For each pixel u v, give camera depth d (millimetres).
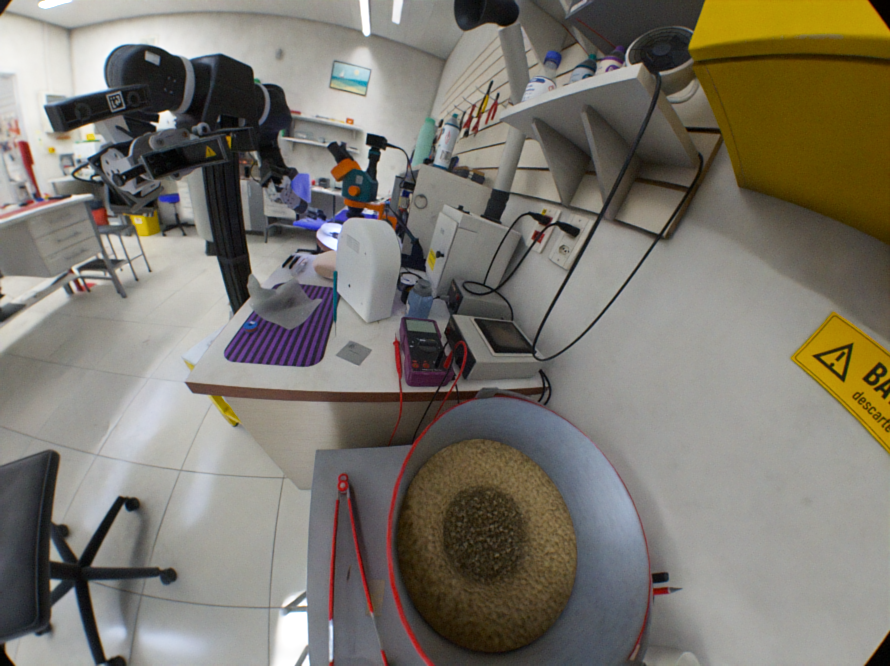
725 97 72
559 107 233
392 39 1524
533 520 203
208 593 312
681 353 234
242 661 214
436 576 137
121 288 894
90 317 702
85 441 367
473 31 1031
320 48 1419
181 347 910
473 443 253
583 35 255
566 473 222
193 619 237
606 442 326
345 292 470
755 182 120
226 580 366
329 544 214
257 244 2199
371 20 1226
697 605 115
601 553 145
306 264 585
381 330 447
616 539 143
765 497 105
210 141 125
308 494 683
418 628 79
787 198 97
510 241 570
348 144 2228
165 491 455
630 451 283
